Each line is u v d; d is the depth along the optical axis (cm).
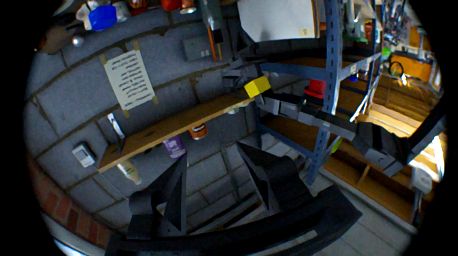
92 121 38.1
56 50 19.2
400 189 73.6
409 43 223.5
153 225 6.0
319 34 25.3
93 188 44.4
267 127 77.7
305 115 27.7
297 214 5.5
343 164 135.9
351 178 117.3
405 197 67.4
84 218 38.9
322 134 46.4
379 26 78.1
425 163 74.6
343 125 23.1
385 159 15.4
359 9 40.6
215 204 99.3
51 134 27.0
